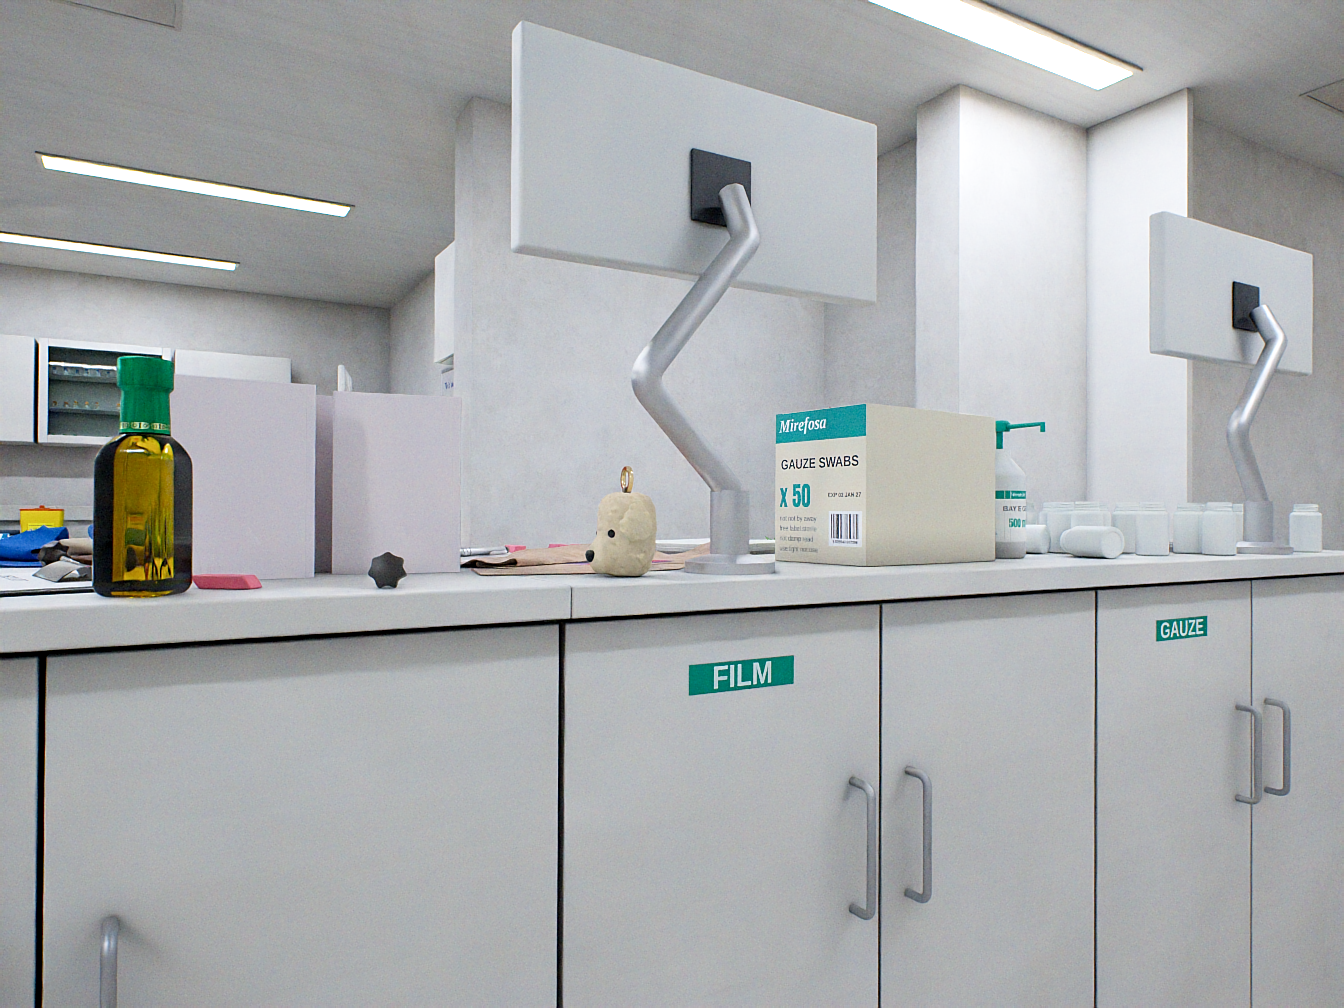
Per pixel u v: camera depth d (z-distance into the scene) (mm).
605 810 832
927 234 3198
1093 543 1318
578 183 921
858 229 1112
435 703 752
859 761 989
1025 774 1127
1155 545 1410
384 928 731
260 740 685
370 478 926
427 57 2917
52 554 966
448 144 3610
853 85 3092
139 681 645
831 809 968
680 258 982
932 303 3175
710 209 996
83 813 627
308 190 4139
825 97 3182
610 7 2621
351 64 2965
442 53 2891
